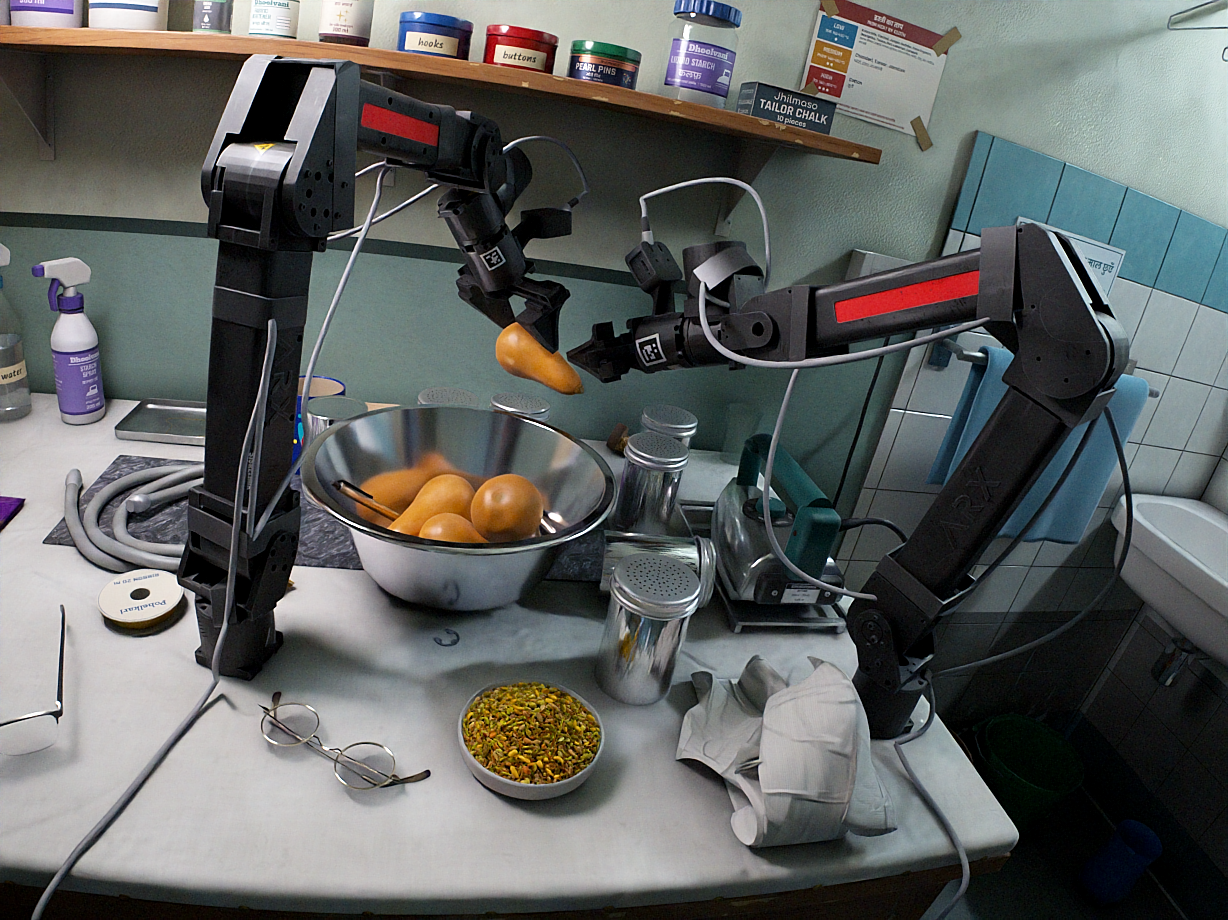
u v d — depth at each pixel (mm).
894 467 1210
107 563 587
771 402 1114
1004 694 1593
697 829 483
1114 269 1106
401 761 489
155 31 572
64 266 736
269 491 498
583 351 760
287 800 437
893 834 502
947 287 488
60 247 805
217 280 444
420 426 769
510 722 492
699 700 601
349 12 662
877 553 1295
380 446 737
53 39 549
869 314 538
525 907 420
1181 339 1208
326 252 888
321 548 694
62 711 412
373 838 427
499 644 625
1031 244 424
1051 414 449
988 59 918
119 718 456
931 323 504
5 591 531
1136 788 1490
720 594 732
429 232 903
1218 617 1044
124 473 736
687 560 690
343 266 901
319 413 718
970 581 569
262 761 459
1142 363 1215
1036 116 969
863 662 576
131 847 373
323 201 438
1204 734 1341
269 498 500
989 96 945
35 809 371
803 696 500
